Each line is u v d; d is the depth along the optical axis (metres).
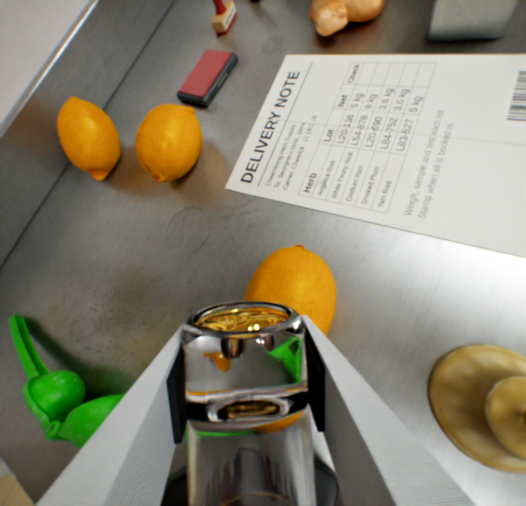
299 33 0.385
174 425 0.074
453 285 0.234
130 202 0.385
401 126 0.292
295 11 0.402
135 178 0.397
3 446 0.323
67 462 0.292
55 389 0.270
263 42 0.403
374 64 0.328
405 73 0.311
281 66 0.374
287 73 0.367
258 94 0.373
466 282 0.231
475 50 0.295
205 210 0.340
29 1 0.368
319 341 0.084
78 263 0.379
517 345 0.209
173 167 0.324
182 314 0.305
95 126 0.360
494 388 0.165
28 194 0.424
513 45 0.283
